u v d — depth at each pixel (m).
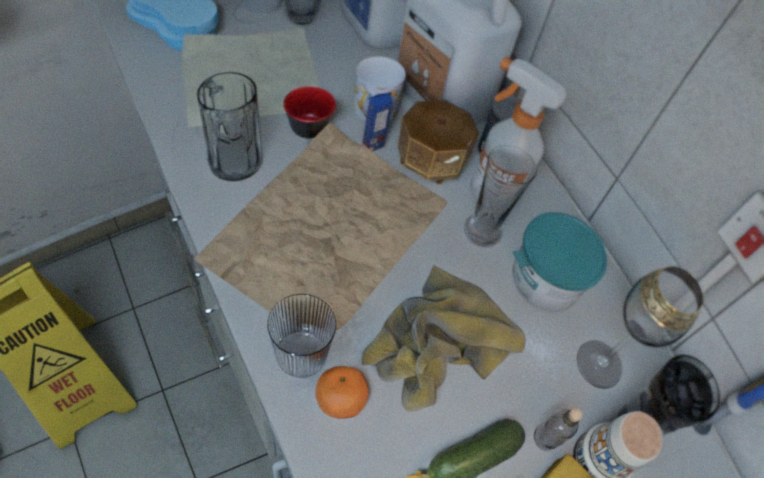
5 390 1.747
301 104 0.923
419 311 0.789
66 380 1.501
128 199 1.817
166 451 1.682
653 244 0.762
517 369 0.801
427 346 0.753
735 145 0.565
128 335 1.798
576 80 0.760
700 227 0.665
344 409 0.742
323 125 0.897
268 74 0.985
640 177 0.731
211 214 0.886
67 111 1.404
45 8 1.113
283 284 0.843
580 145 0.819
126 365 1.767
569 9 0.703
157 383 1.747
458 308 0.777
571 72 0.762
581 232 0.776
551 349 0.810
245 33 1.029
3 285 1.201
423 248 0.863
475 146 0.930
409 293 0.839
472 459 0.713
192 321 1.810
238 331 0.822
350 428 0.777
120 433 1.700
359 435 0.774
